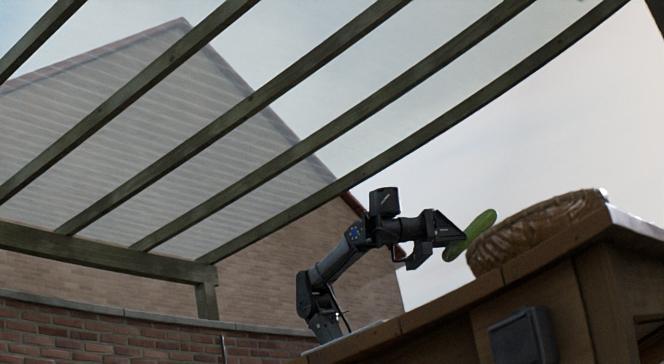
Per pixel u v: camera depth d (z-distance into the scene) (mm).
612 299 710
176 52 3302
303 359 1035
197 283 4980
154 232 4813
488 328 794
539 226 892
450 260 1585
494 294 842
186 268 4973
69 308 4166
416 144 4077
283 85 3515
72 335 4089
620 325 682
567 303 758
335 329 1728
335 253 1764
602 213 740
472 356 858
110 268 4650
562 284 776
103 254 4648
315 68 3409
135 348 4277
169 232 4694
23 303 4042
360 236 1680
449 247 1598
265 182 4227
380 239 1621
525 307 794
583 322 726
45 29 3079
